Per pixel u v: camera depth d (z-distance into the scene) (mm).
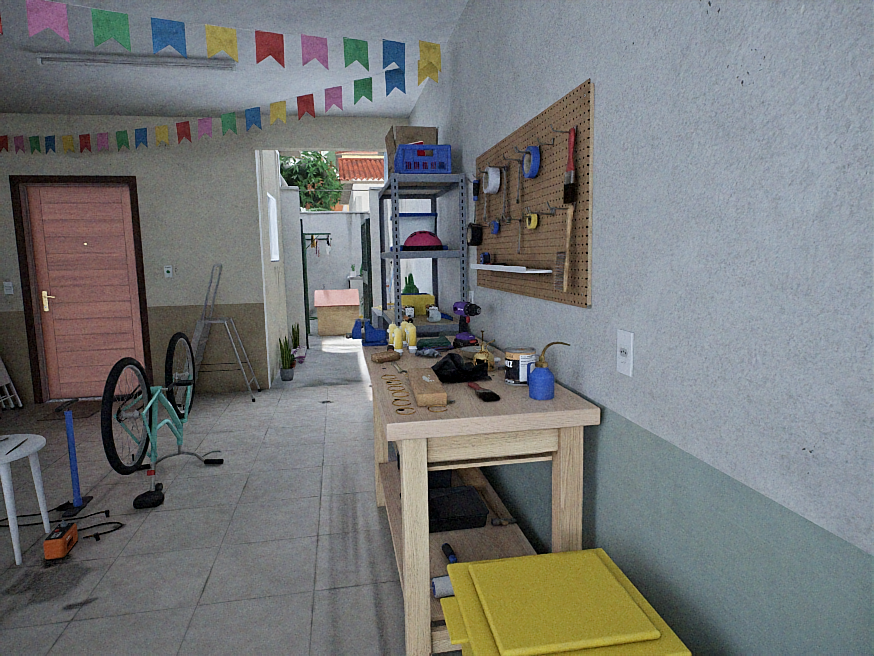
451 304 3695
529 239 2086
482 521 2202
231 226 5379
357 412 4736
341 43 3477
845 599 842
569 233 1670
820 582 885
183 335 3759
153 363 5402
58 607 2144
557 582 1214
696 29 1127
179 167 5234
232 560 2453
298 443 3977
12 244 5061
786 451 942
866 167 780
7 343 5151
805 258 888
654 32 1272
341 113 5179
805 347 895
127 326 5422
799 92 886
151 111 4976
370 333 2765
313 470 3468
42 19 2113
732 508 1080
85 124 5050
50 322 5295
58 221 5204
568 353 1828
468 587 1232
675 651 1023
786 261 926
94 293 5334
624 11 1397
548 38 1884
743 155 1013
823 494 873
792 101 900
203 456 3645
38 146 4645
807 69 869
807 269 885
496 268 2194
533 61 2031
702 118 1120
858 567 818
